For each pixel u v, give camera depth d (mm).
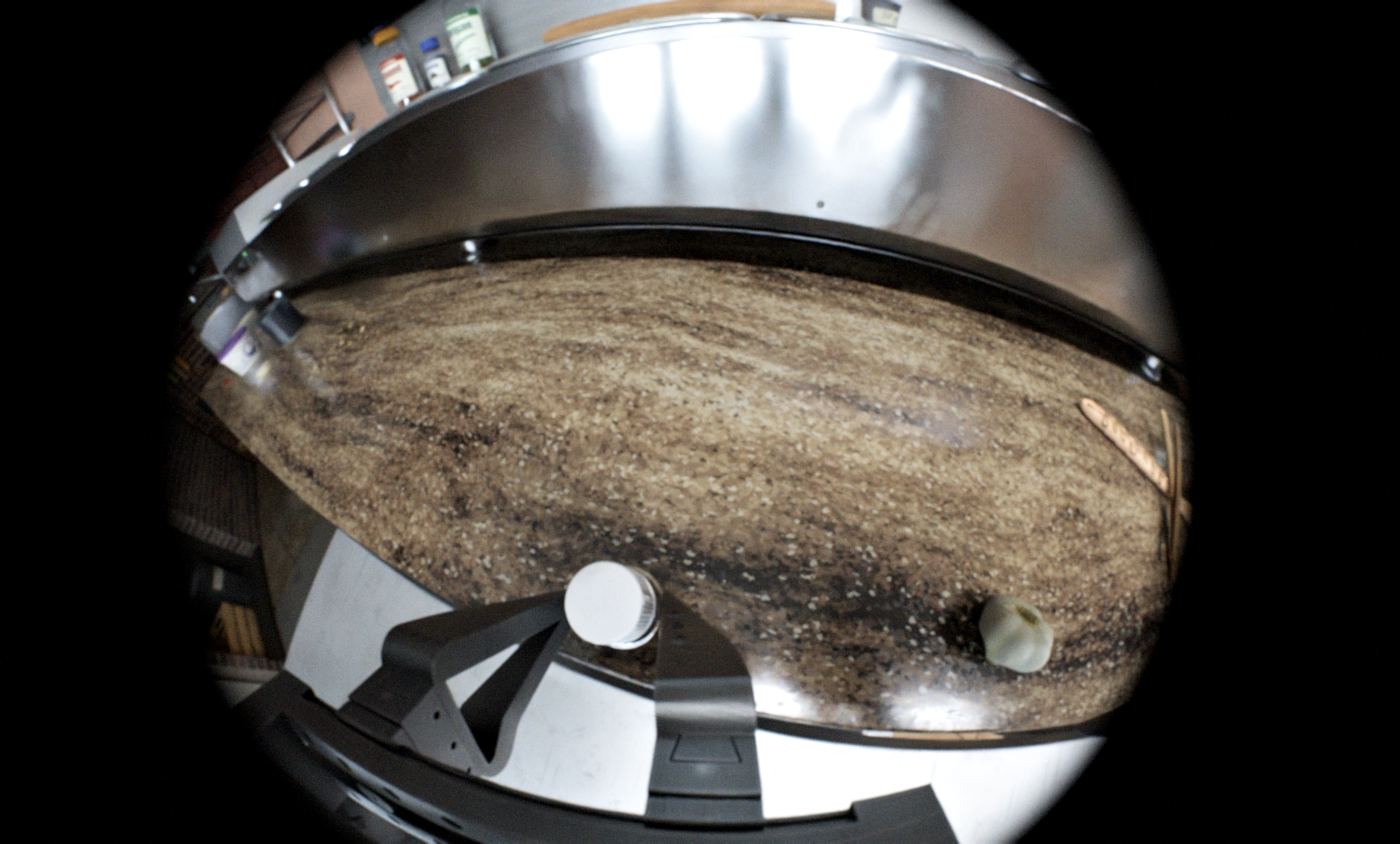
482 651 72
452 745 56
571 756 204
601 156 233
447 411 269
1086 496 168
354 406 295
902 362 249
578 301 327
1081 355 240
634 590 106
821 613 166
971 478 193
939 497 190
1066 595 139
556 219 316
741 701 52
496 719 75
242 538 1049
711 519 201
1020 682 122
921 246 234
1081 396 213
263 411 336
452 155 239
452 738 56
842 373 248
